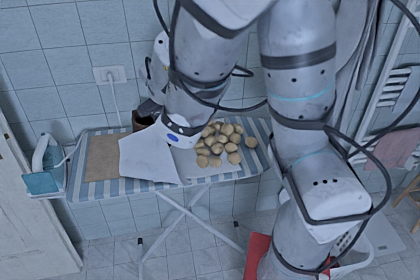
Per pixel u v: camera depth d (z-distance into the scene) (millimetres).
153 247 1693
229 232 1940
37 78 1174
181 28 417
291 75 425
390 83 1539
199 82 485
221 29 354
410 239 1903
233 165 1155
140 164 1081
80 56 1152
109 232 1890
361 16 1104
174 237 1913
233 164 1139
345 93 1306
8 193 1251
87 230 1835
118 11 1075
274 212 2053
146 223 1904
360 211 522
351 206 505
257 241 896
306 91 441
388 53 1415
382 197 2150
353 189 499
